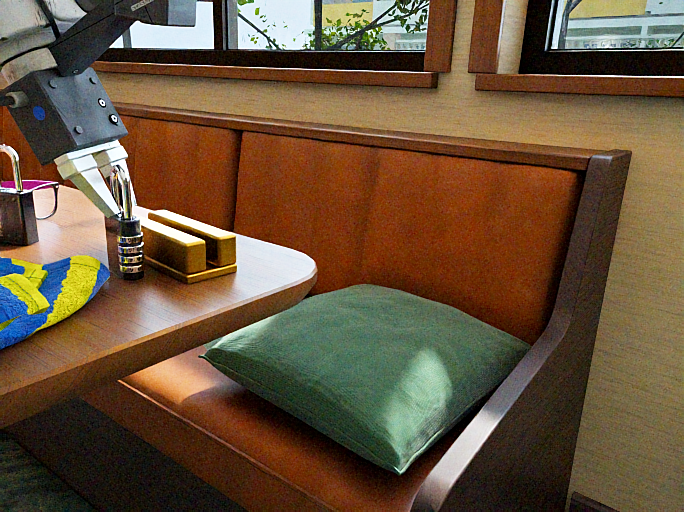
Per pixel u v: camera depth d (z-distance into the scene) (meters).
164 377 0.906
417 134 1.129
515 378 0.759
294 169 1.199
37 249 0.552
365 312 0.855
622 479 1.073
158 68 1.606
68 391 0.347
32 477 1.326
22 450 1.417
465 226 0.975
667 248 0.942
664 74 0.979
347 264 1.141
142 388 0.895
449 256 0.997
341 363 0.741
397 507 0.654
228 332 0.454
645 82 0.885
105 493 1.080
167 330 0.393
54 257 0.531
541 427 0.855
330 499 0.674
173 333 0.397
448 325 0.849
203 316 0.417
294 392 0.752
